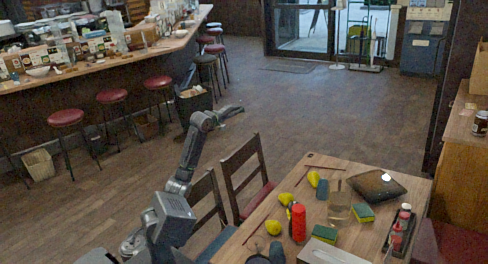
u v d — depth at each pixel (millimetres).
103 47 3873
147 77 4258
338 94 4752
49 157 3460
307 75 5534
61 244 2616
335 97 4668
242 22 8269
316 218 1627
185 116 3826
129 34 4014
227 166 1969
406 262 1369
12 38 5046
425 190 1743
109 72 3950
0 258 2539
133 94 4215
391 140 3574
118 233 2673
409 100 4402
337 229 1513
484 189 1805
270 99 4781
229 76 5789
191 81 5714
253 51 7074
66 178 3417
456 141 1777
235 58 6721
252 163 3394
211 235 2576
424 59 4906
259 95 4942
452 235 1829
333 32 5881
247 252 1478
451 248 1755
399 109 4196
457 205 1921
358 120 4025
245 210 2108
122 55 3844
